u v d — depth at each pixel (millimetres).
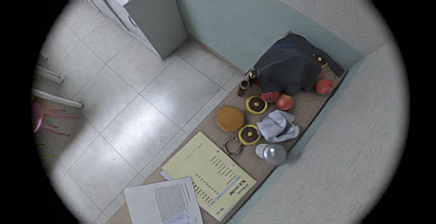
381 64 457
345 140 375
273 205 425
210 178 599
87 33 1857
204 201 581
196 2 1131
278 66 617
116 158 1509
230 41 1302
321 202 289
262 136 639
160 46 1548
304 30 747
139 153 1518
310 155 472
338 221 219
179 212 578
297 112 658
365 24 515
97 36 1839
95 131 1572
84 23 1900
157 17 1258
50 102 1656
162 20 1324
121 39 1814
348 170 293
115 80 1695
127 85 1679
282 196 425
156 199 590
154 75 1698
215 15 1127
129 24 1507
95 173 1476
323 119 582
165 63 1727
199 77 1683
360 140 325
